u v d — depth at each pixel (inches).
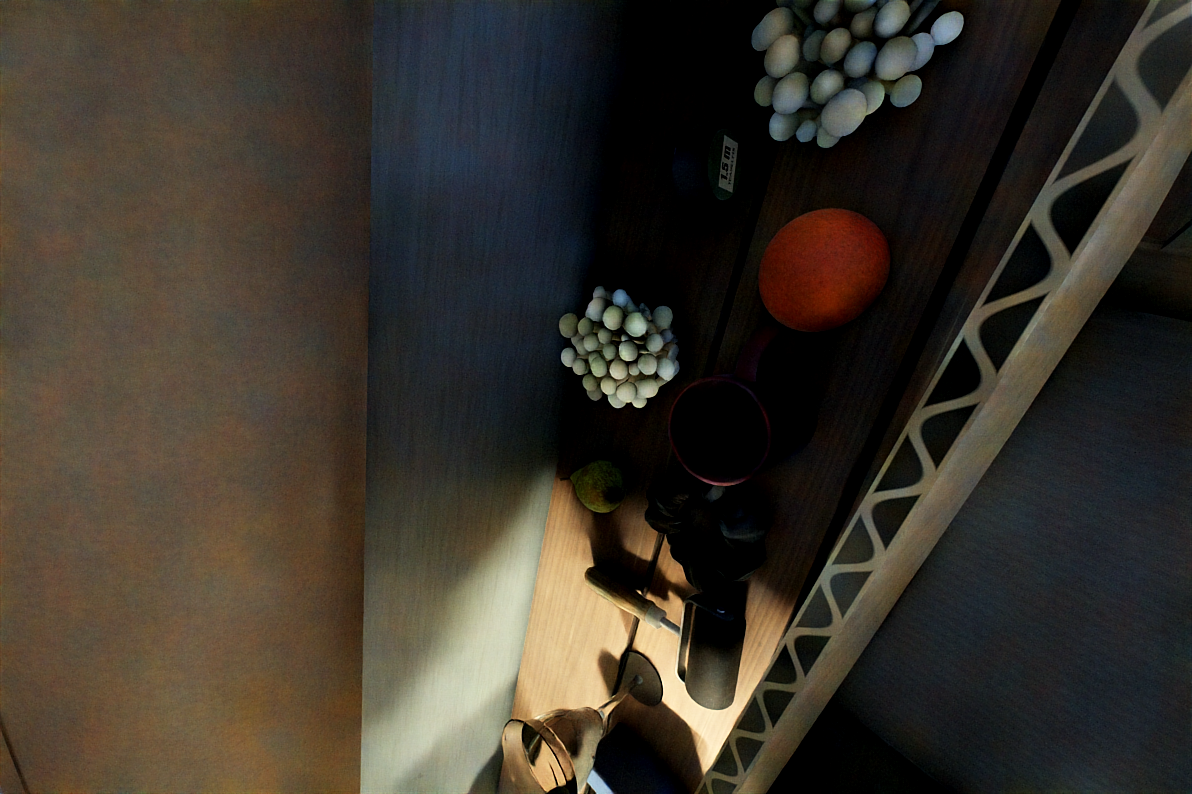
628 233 18.78
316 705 9.06
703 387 14.33
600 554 22.48
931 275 12.31
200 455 5.90
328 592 8.49
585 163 18.30
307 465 7.16
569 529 23.81
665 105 16.89
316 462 7.32
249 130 5.13
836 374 14.22
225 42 4.73
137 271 4.89
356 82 6.34
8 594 5.69
